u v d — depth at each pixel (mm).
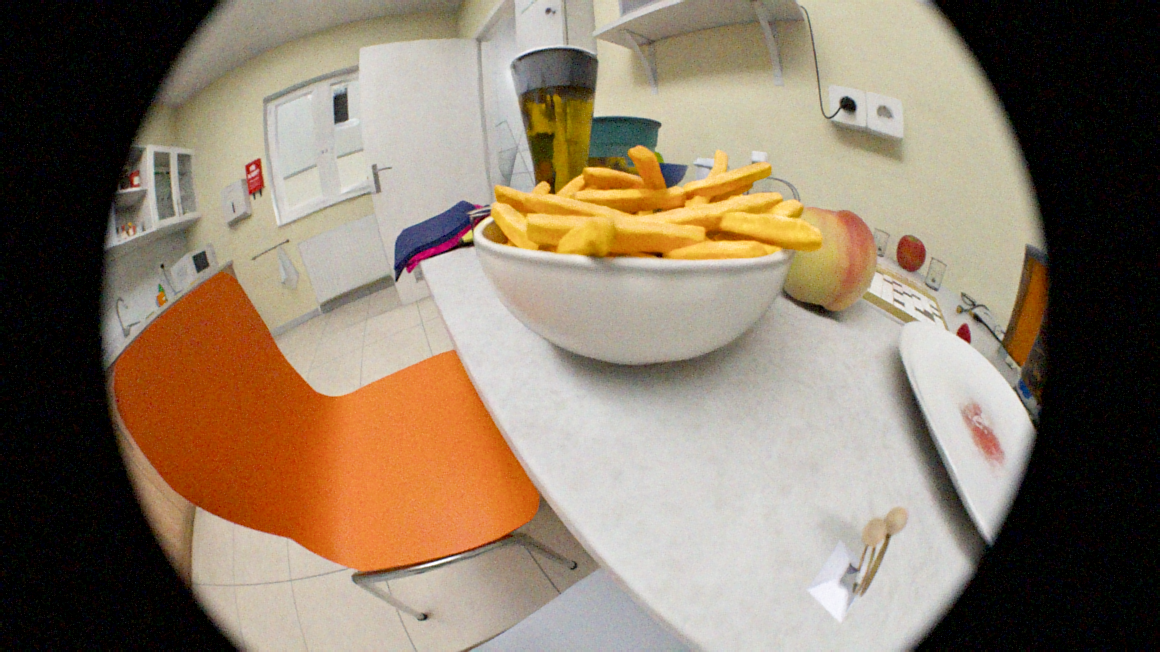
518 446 86
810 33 197
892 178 230
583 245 58
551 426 93
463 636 290
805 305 154
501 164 2446
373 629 221
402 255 299
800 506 51
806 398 87
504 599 404
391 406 434
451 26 1396
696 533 54
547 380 114
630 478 73
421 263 284
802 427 76
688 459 76
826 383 91
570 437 88
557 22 560
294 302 1635
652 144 340
